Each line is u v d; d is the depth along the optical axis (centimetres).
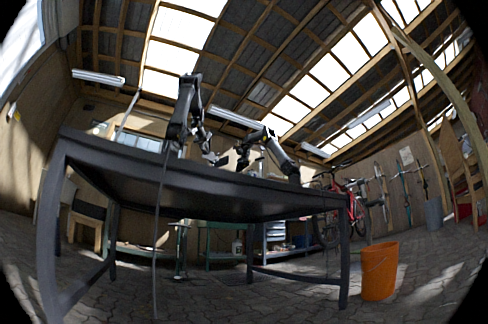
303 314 62.9
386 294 45.6
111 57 192.5
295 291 105.8
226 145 363.3
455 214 76.9
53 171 22.5
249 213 122.0
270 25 188.2
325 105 307.5
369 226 139.1
